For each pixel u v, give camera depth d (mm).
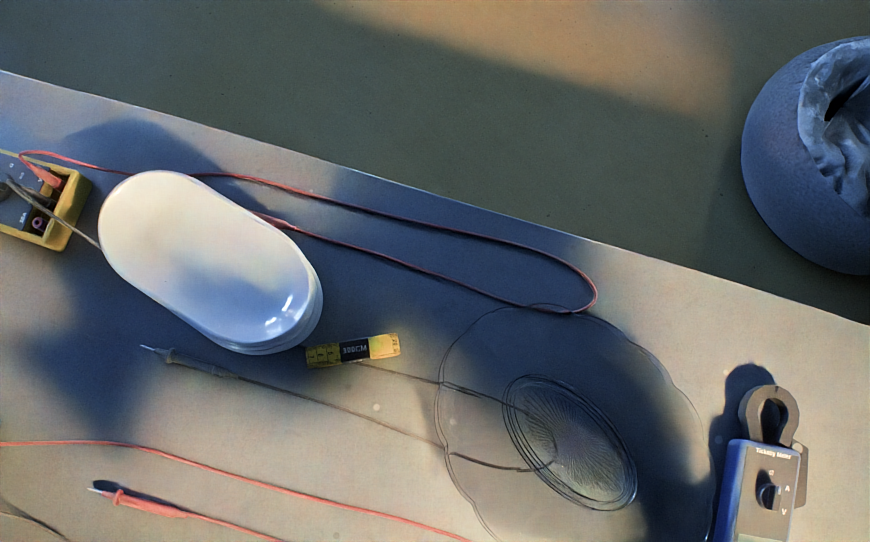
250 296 558
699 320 609
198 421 582
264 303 557
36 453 572
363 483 570
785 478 541
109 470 570
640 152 1444
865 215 1139
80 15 1523
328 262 619
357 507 563
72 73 1482
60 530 556
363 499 567
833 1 1560
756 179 1333
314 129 1449
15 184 536
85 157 643
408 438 580
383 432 581
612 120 1463
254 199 634
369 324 605
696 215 1409
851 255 1222
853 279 1379
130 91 1469
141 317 604
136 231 569
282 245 552
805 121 1194
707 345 604
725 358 601
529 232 629
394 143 1443
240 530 557
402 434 581
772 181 1274
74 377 590
